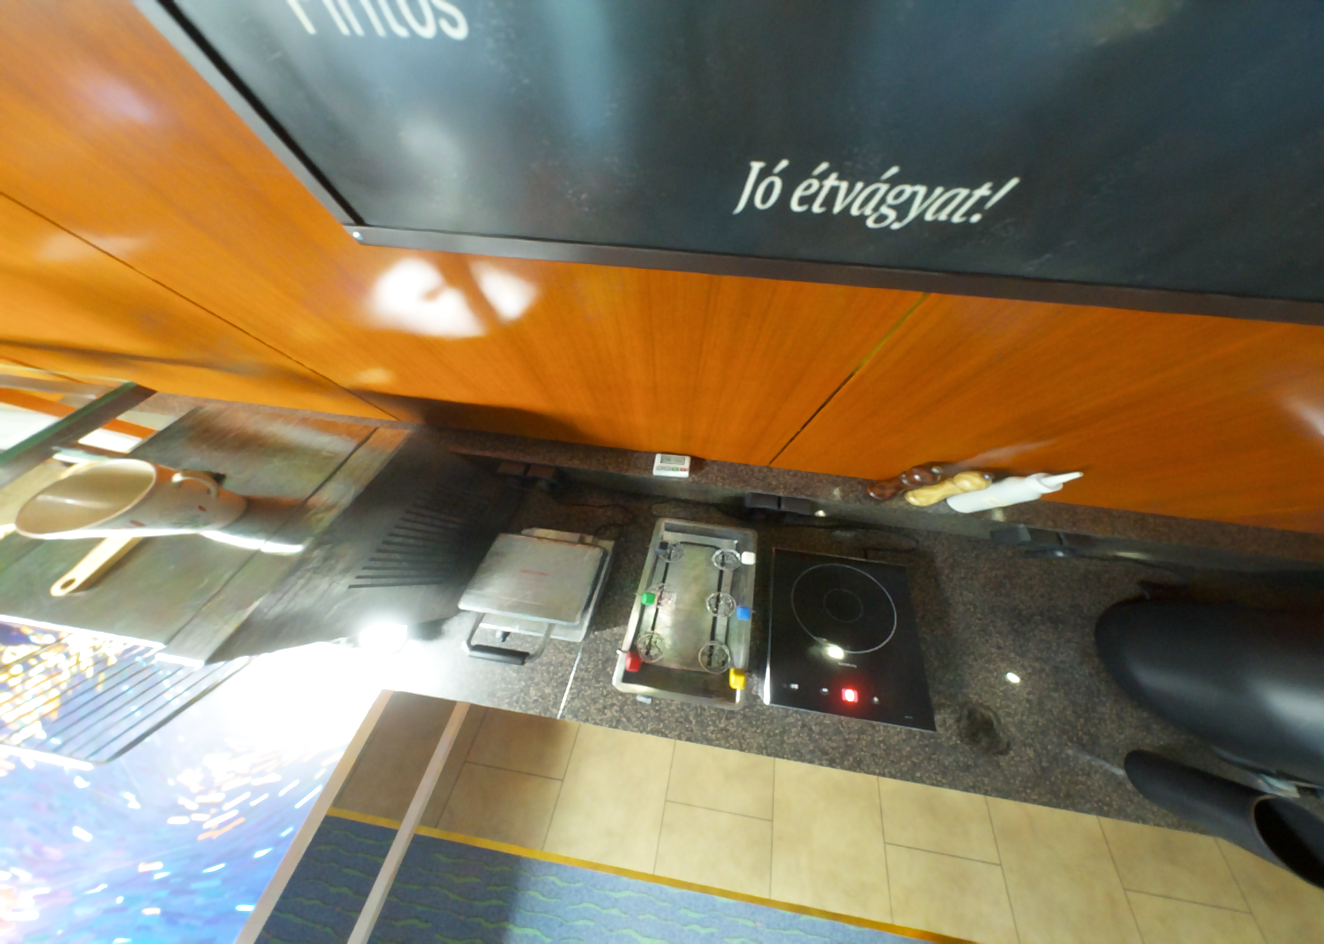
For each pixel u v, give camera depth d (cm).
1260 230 18.3
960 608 65.7
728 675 50.0
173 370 62.1
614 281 28.5
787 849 102.4
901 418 42.8
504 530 73.6
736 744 53.1
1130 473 48.3
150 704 67.3
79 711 66.4
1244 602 67.2
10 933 50.9
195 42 16.7
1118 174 16.9
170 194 26.5
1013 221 19.5
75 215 29.9
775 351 34.1
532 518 75.4
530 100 17.3
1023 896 97.8
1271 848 42.5
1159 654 52.4
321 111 19.1
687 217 21.9
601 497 78.8
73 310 46.1
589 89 16.6
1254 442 37.3
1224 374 28.9
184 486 31.3
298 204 25.7
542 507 77.0
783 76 15.3
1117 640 57.8
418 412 65.2
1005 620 64.5
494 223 24.2
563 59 15.7
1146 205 17.9
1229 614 50.2
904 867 100.7
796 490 63.7
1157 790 48.4
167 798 59.6
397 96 17.9
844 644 56.6
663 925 93.7
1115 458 44.9
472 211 23.5
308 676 70.4
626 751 115.1
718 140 17.8
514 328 36.4
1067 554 60.9
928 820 106.6
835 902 96.6
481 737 116.6
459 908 94.8
